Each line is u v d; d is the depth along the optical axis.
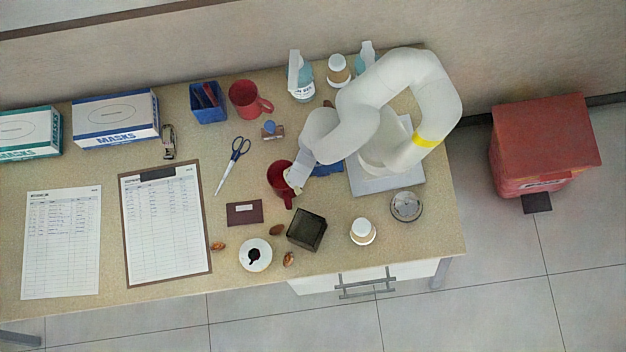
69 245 1.940
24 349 2.620
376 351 2.496
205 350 2.554
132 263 1.905
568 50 2.203
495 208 2.607
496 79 2.340
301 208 1.910
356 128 1.471
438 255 1.836
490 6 1.886
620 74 2.436
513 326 2.476
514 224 2.582
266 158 1.962
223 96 1.993
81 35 1.760
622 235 2.533
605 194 2.583
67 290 1.903
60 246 1.942
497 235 2.576
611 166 2.612
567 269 2.516
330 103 1.973
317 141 1.528
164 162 1.988
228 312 2.587
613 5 1.969
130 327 2.606
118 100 1.971
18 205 1.992
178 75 2.025
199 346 2.561
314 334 2.534
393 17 1.875
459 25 1.962
